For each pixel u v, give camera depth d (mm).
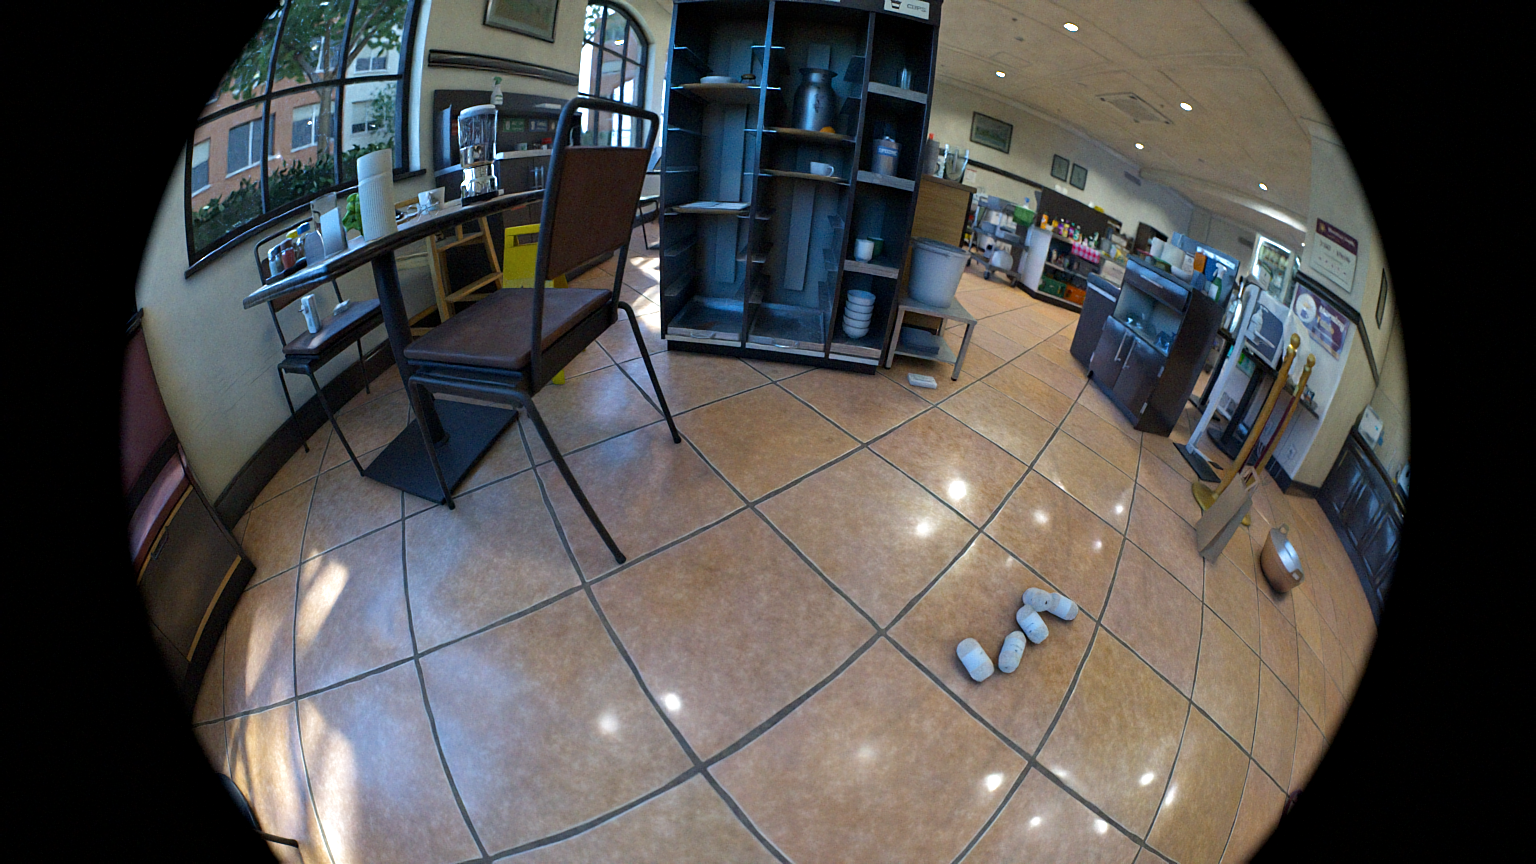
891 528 998
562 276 1352
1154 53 1184
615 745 527
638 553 874
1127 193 5178
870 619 787
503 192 1402
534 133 2071
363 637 520
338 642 477
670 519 967
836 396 1497
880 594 837
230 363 483
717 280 1879
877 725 595
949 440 1335
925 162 1529
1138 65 1569
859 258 1382
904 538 973
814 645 733
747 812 458
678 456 1156
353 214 605
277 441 776
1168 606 732
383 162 401
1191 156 2629
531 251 1203
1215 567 815
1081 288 3636
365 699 413
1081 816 354
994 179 5872
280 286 341
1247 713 322
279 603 447
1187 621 672
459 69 1165
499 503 928
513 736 490
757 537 948
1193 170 3015
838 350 1567
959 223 1642
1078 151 5038
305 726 269
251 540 518
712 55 1261
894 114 1337
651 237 3822
